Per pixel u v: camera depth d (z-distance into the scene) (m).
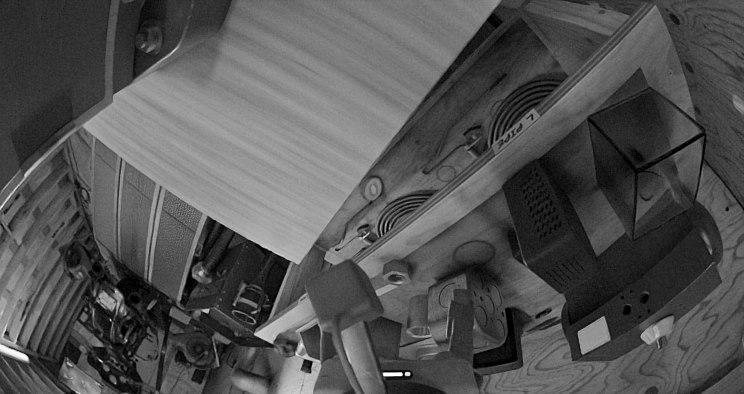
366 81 0.185
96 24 0.078
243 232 0.313
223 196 0.279
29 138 0.060
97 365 1.817
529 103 0.488
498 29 0.424
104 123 0.236
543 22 0.344
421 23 0.156
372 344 0.109
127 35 0.114
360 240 0.816
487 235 0.277
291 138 0.222
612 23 0.176
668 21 0.172
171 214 1.578
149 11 0.116
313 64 0.181
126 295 1.774
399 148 0.608
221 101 0.207
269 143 0.228
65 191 1.918
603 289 0.249
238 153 0.239
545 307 0.363
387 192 0.689
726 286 0.152
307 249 0.313
